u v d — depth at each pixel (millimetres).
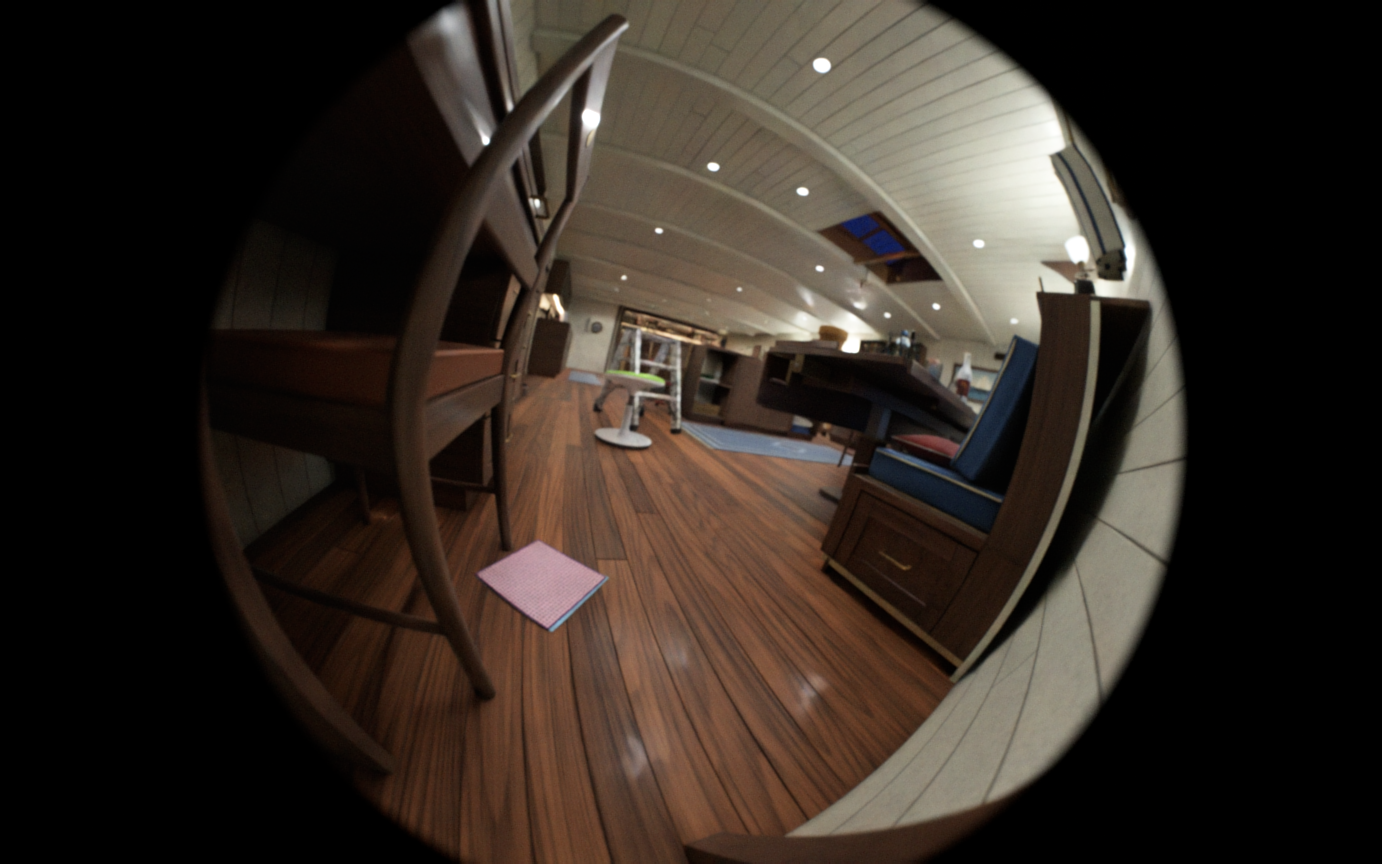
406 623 201
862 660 479
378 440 163
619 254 4052
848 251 2441
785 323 5934
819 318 4901
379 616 185
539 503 887
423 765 118
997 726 102
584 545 748
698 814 170
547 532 751
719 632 548
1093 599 105
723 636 537
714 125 1211
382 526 474
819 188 1599
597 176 1953
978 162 689
